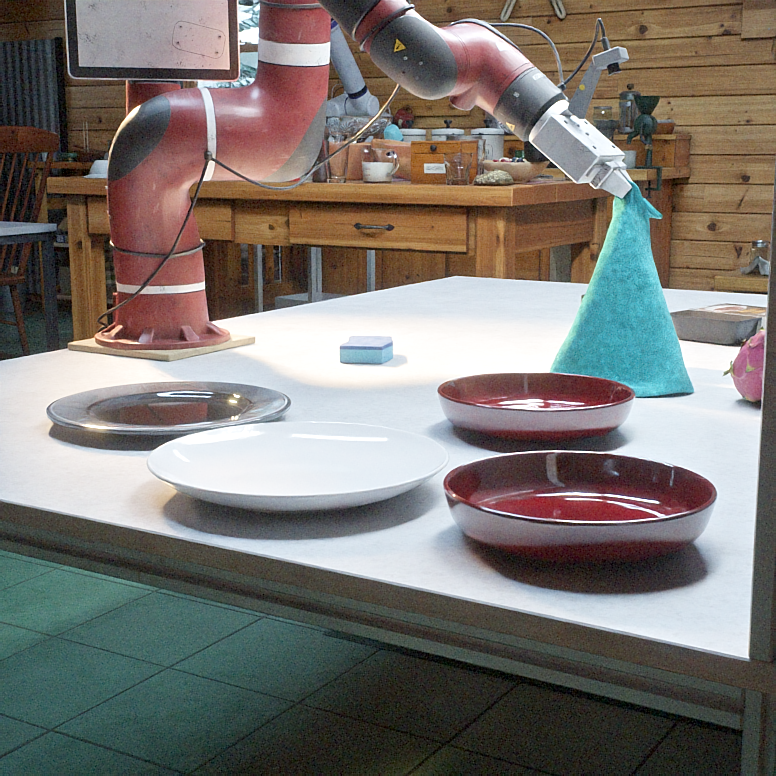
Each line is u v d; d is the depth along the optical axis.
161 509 1.127
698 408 1.543
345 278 6.264
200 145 1.828
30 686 2.449
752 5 5.572
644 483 1.108
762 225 5.723
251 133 1.848
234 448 1.273
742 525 1.077
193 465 1.216
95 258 4.494
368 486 1.168
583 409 1.320
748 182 5.724
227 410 1.490
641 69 5.897
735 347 1.990
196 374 1.772
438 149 3.747
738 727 0.824
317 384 1.698
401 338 2.089
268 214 4.035
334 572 0.968
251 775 2.103
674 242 5.947
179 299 1.938
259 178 1.906
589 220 4.167
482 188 3.564
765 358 0.765
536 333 2.139
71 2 1.847
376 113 6.059
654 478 1.101
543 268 5.722
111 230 1.932
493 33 1.671
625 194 1.636
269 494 1.049
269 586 1.018
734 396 1.614
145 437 1.399
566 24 6.047
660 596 0.911
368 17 1.573
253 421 1.385
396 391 1.650
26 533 1.164
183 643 2.651
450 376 1.754
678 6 5.759
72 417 1.405
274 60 1.848
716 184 5.803
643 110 5.439
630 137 5.509
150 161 1.837
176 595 2.929
